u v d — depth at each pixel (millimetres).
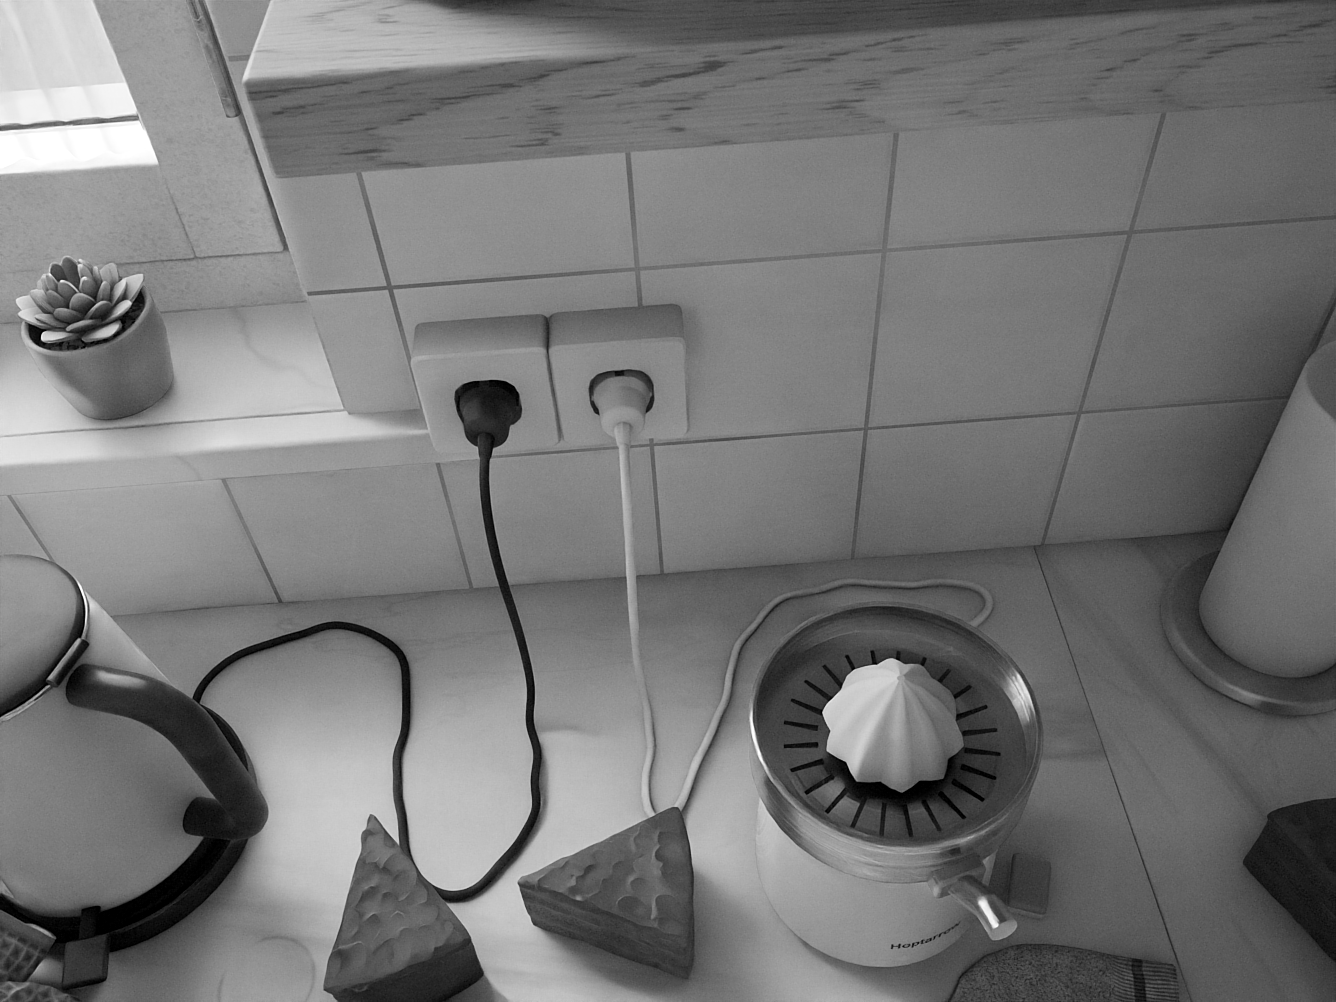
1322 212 724
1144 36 419
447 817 806
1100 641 876
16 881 710
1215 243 737
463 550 907
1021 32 415
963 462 868
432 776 827
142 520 862
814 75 422
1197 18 415
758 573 934
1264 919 733
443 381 738
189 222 821
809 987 719
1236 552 806
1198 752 812
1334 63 431
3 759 637
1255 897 743
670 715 851
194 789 754
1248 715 829
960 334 779
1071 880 756
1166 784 797
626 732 844
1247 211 721
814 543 926
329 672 890
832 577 928
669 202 692
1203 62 427
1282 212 723
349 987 672
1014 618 894
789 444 844
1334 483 706
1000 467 875
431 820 805
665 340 725
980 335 780
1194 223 725
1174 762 808
